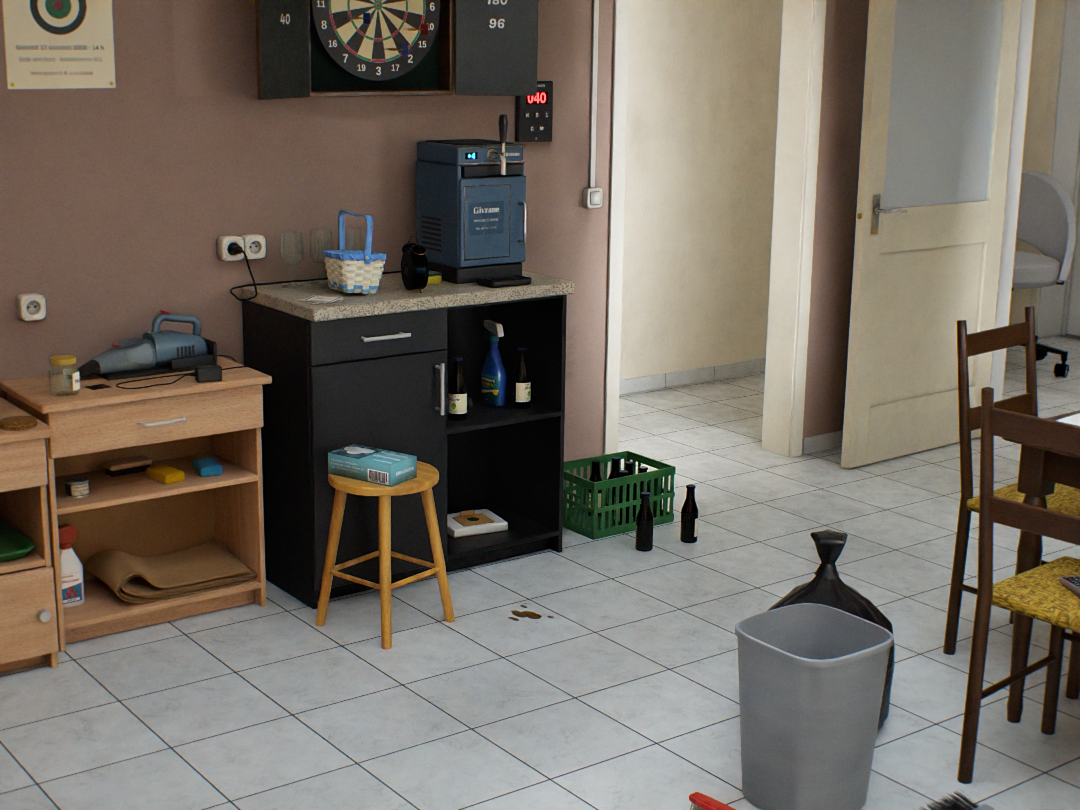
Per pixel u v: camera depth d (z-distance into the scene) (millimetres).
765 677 3288
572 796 3433
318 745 3660
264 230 4649
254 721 3782
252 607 4530
